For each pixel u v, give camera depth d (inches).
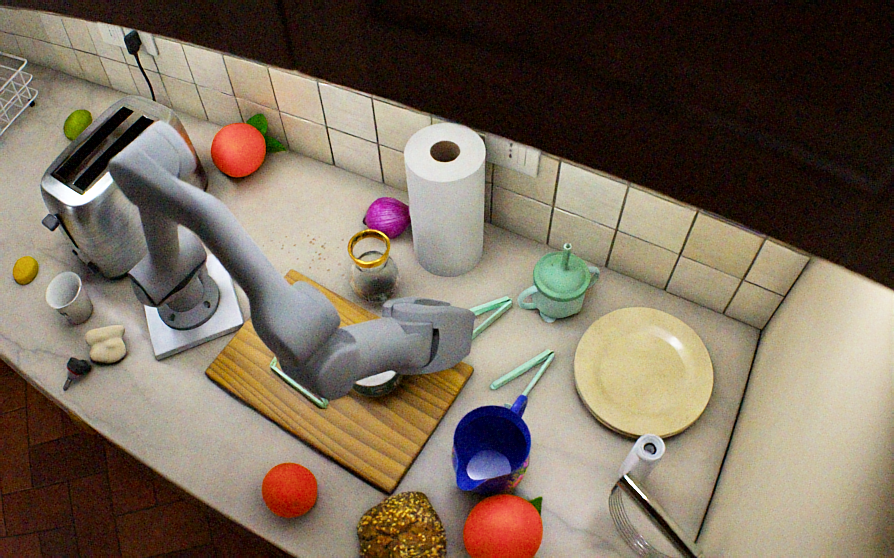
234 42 20.77
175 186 24.46
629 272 42.91
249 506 35.31
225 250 25.36
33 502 68.28
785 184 15.51
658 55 14.61
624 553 33.88
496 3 15.49
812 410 24.46
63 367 39.72
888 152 13.50
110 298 42.62
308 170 48.49
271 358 39.61
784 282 36.83
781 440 27.12
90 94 54.35
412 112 40.34
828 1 11.35
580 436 37.59
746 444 33.24
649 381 38.65
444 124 38.20
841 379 22.36
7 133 52.33
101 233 39.49
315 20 18.44
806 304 32.09
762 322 40.42
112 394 38.80
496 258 44.20
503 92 17.60
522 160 38.90
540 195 41.04
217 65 45.06
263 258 26.37
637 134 16.63
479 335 41.15
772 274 36.83
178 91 49.95
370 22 17.69
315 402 37.88
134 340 40.90
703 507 35.09
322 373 28.36
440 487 36.06
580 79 16.20
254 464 36.65
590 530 34.63
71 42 51.38
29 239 45.50
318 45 19.23
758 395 35.21
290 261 44.15
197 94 49.11
